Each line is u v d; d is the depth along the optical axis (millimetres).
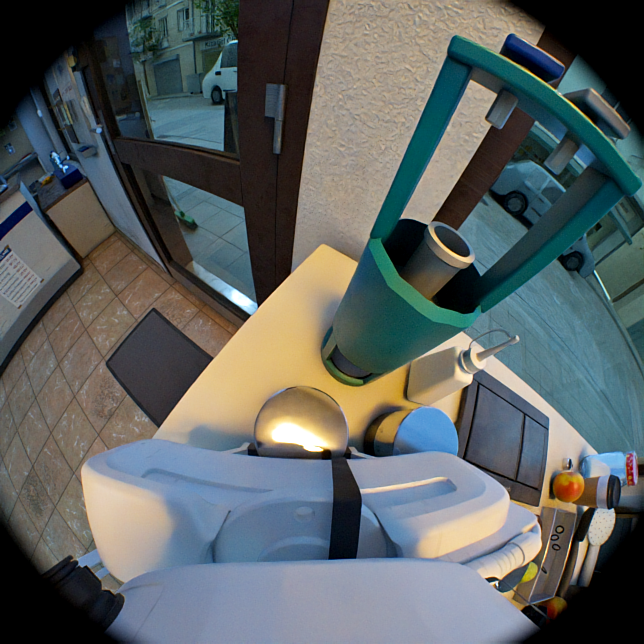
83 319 972
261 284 617
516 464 192
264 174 307
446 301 142
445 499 60
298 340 242
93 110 288
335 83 150
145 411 857
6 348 576
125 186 624
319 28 96
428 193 207
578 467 203
